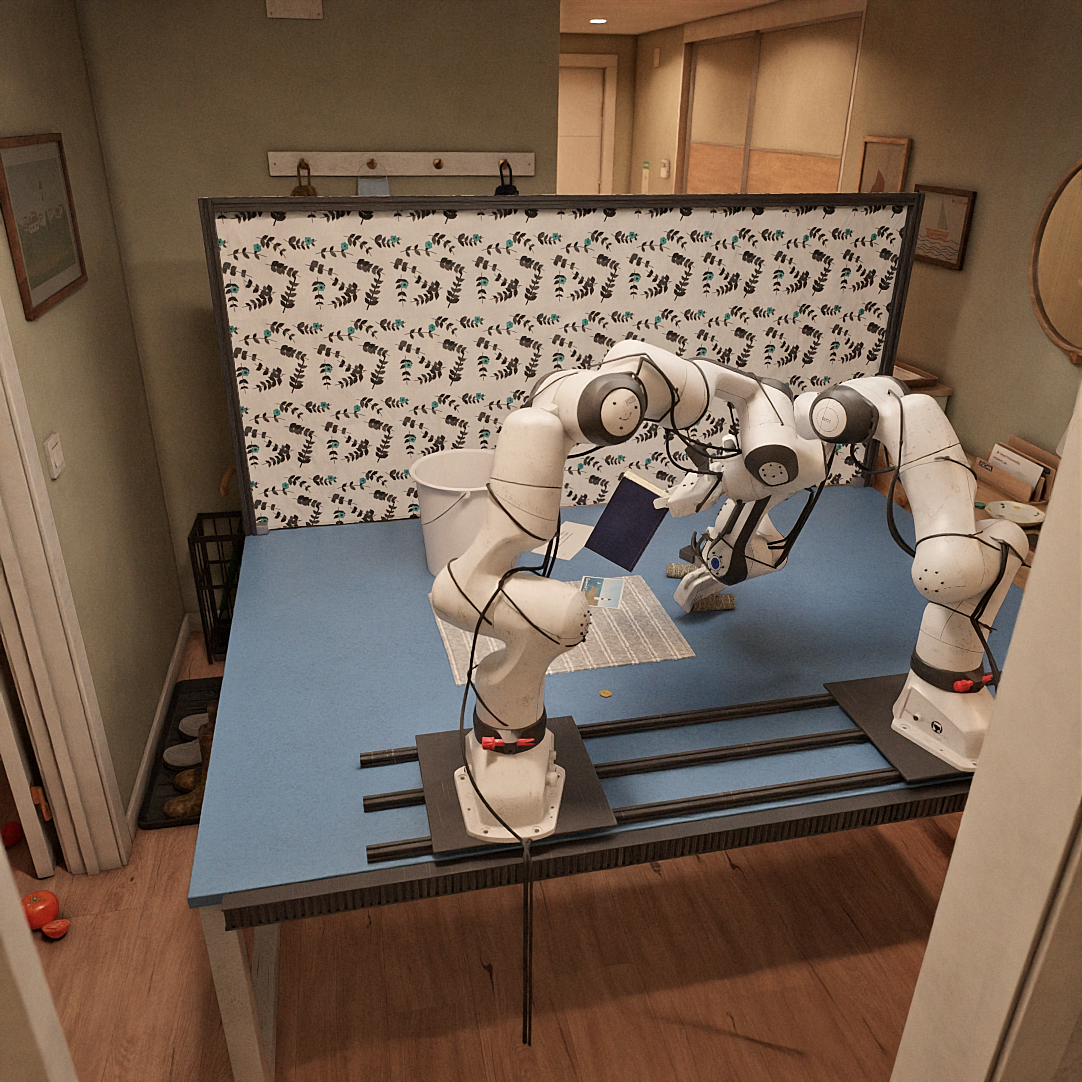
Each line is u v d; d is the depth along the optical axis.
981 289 2.861
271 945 1.883
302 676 1.852
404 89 2.809
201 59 2.670
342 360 2.344
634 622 2.055
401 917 2.229
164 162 2.763
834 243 2.500
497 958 2.125
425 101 2.835
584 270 2.383
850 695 1.769
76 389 2.291
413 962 2.112
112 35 2.602
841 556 2.382
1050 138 2.538
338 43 2.722
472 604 1.361
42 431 2.022
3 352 1.801
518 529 1.326
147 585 2.862
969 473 1.532
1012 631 2.046
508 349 2.429
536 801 1.414
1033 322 2.654
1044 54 2.536
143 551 2.845
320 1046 1.921
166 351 2.996
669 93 5.391
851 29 3.512
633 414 1.309
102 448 2.481
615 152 6.160
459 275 2.318
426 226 2.249
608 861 1.452
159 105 2.697
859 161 3.478
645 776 1.587
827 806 1.528
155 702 2.849
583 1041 1.938
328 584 2.210
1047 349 2.608
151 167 2.762
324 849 1.422
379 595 2.163
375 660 1.909
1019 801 0.867
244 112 2.749
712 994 2.045
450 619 1.395
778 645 1.981
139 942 2.154
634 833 1.465
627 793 1.547
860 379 1.625
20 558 1.964
